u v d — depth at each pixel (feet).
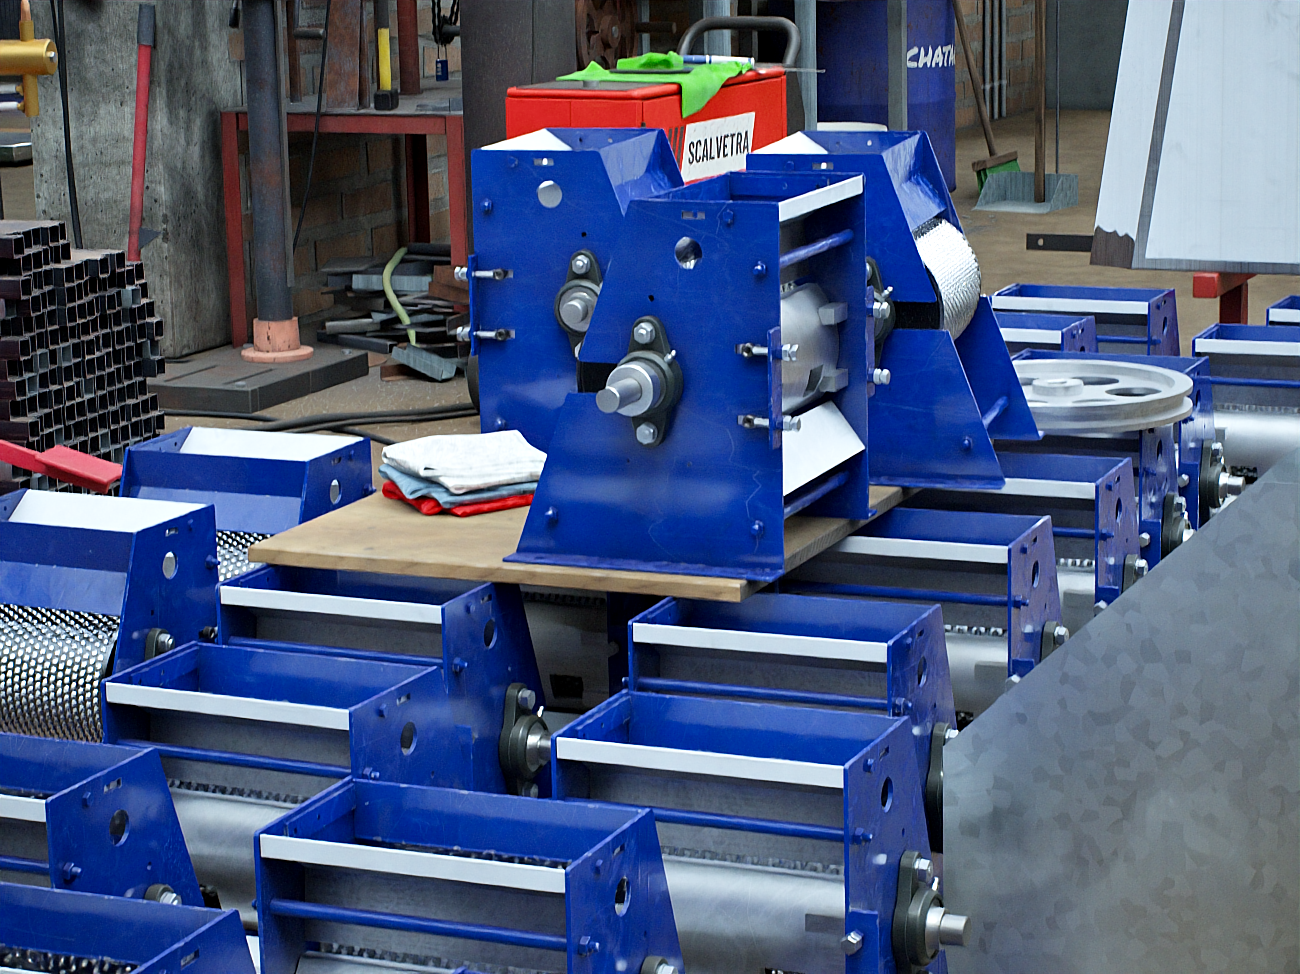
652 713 8.817
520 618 10.366
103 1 21.721
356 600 10.008
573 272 11.520
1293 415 14.718
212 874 9.152
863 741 8.570
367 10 24.234
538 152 11.508
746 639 9.471
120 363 16.798
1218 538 8.612
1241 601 8.622
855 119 30.488
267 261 20.868
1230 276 16.636
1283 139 16.138
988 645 10.773
